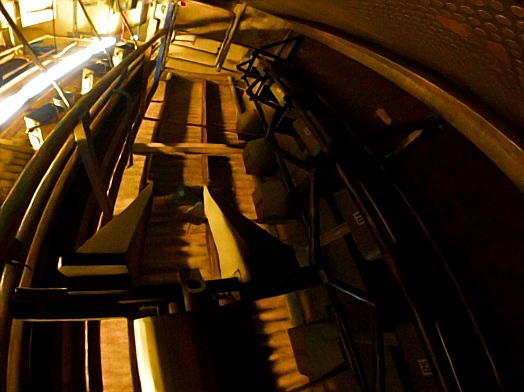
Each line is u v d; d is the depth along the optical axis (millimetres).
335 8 491
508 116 374
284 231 2260
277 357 1564
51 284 572
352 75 1482
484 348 521
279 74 2091
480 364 500
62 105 829
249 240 106
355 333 1046
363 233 898
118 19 4464
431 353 476
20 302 56
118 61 1563
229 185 2784
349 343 781
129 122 1317
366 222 804
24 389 304
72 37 2800
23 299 58
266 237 112
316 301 1686
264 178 2805
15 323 328
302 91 1673
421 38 336
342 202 1025
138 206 105
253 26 2237
